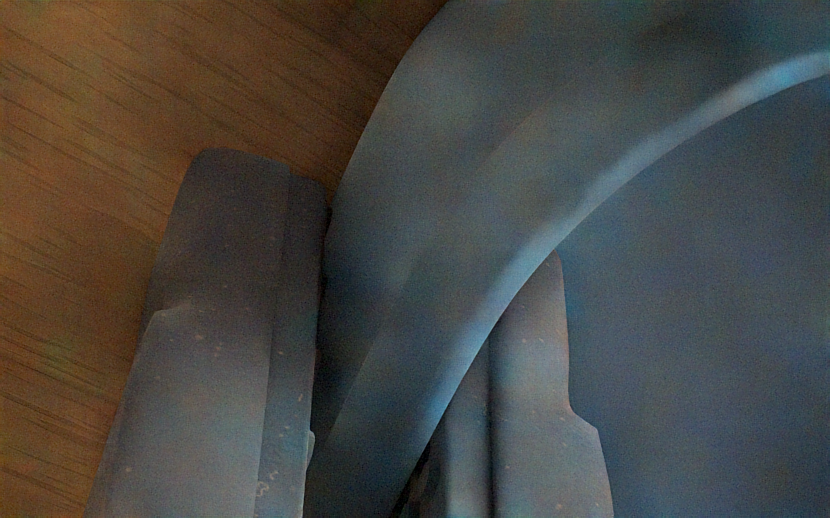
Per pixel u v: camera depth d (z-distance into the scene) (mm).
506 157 119
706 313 185
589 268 175
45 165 153
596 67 118
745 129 170
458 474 119
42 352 166
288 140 160
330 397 136
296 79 156
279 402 118
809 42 113
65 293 162
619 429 192
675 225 175
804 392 198
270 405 118
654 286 180
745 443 200
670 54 116
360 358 132
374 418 126
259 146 159
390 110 138
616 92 116
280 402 118
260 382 118
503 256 115
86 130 152
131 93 151
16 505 177
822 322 192
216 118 156
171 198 160
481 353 129
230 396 116
